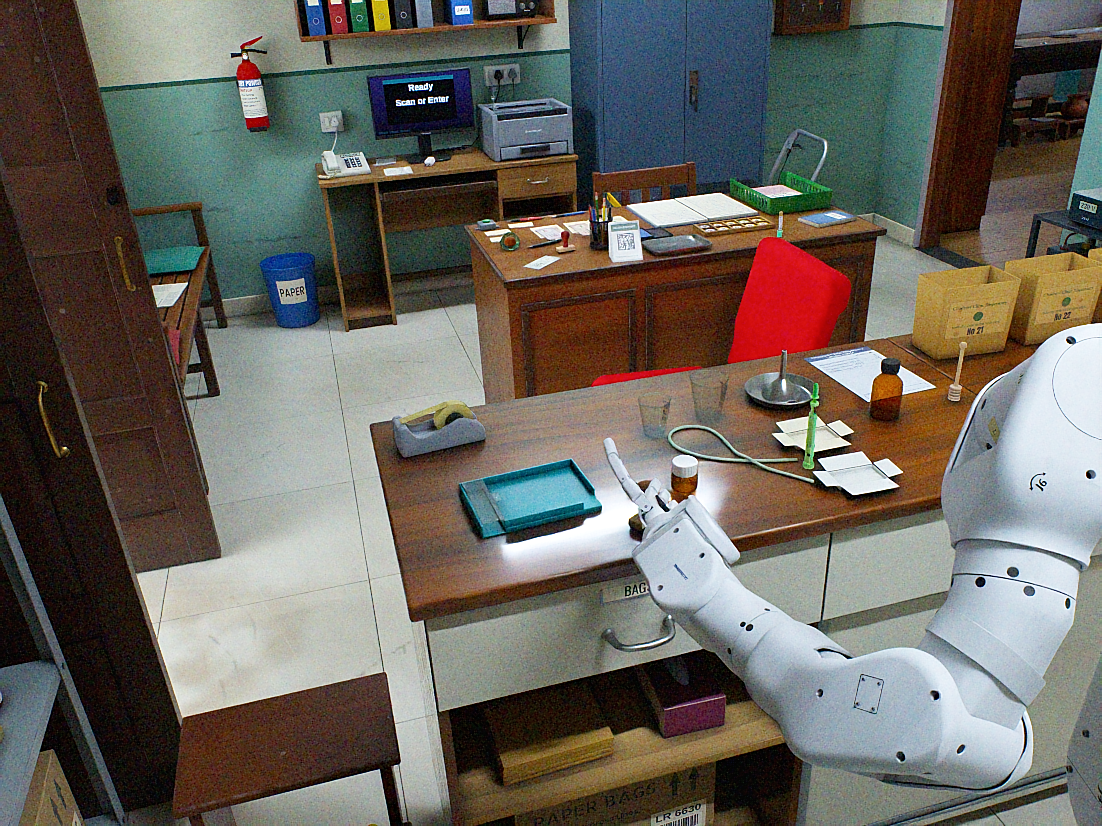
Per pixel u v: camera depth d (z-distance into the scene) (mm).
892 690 678
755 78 4535
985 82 5114
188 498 2764
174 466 2707
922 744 647
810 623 1473
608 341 3041
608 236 3034
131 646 1850
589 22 4310
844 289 2447
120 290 2448
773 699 789
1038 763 1846
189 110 4337
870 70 5177
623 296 2974
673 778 1711
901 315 4387
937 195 5123
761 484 1417
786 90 5094
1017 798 1956
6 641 1771
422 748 2160
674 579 921
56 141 2257
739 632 852
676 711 1578
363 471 3324
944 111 4904
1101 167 3943
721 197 3521
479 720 1661
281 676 2399
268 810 2025
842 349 1853
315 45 4360
